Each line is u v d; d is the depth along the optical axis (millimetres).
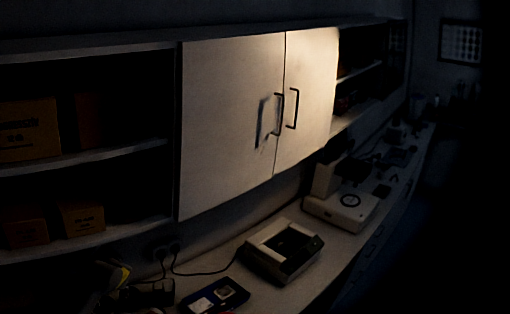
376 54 1572
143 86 765
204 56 768
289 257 1039
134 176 868
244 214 1436
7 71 849
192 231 1268
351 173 1331
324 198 1444
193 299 1004
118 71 913
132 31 996
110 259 738
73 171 963
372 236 1205
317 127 1088
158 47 726
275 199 1562
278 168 982
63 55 625
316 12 1560
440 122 2135
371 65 1431
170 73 765
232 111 833
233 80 823
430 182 2114
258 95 880
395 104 2695
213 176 827
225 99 815
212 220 1321
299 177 1663
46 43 735
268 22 1309
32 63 882
